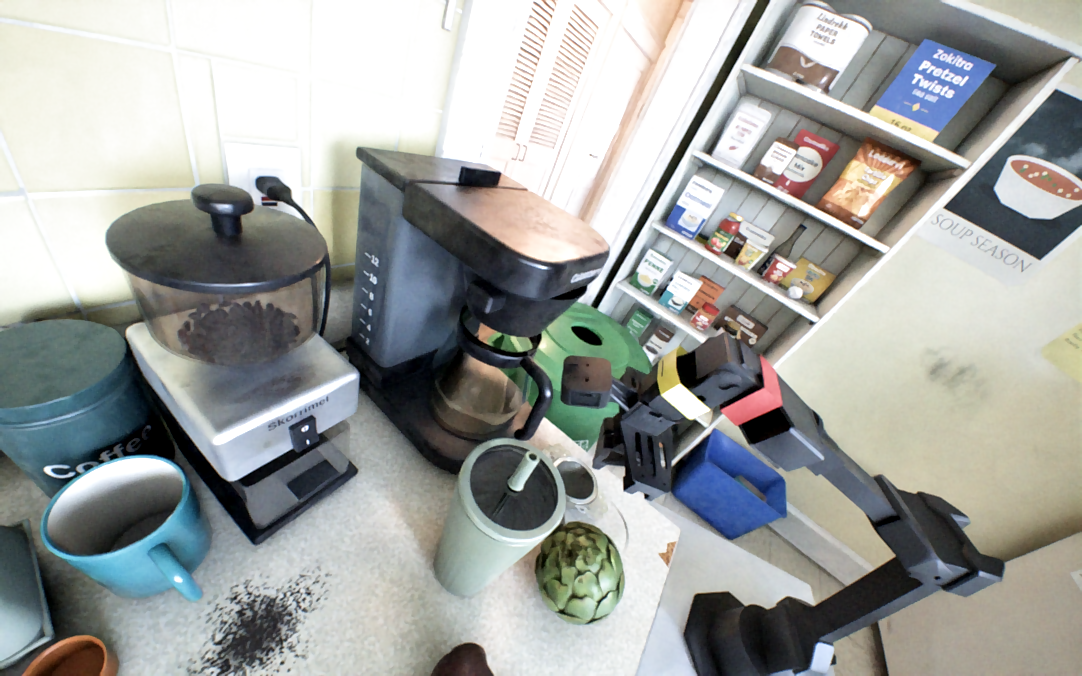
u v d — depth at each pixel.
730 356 0.269
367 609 0.311
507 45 0.450
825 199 1.149
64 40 0.196
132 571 0.226
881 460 1.490
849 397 1.482
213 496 0.331
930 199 0.979
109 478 0.247
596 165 3.835
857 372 1.434
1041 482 1.191
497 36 0.430
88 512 0.240
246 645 0.263
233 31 0.259
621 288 1.580
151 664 0.234
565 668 0.331
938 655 1.267
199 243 0.189
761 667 0.496
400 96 0.402
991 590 1.249
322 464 0.322
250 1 0.255
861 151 1.059
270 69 0.295
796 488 1.748
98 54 0.212
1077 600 0.999
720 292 1.532
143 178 0.271
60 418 0.220
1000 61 0.849
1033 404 1.142
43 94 0.202
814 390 1.552
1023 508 1.246
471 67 0.431
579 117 2.975
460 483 0.250
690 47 1.060
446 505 0.413
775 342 1.521
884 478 0.350
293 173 0.362
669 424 0.338
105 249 0.278
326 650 0.279
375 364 0.441
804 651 0.459
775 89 1.095
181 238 0.187
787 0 1.026
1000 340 1.143
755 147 1.334
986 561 0.291
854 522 1.641
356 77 0.352
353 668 0.277
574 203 3.978
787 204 1.343
